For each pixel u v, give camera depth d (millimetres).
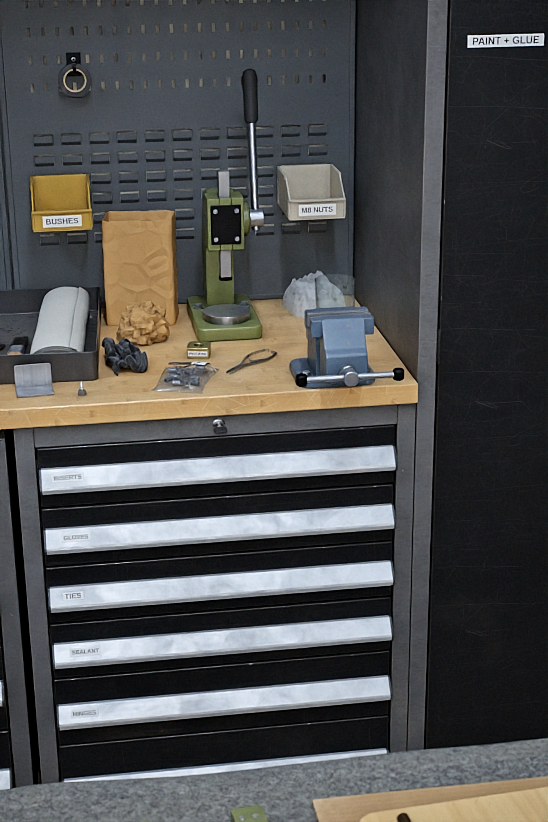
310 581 2469
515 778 1603
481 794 1570
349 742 2624
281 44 2675
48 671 2479
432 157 2258
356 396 2370
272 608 2502
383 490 2453
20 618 2459
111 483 2345
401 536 2488
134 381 2405
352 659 2563
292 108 2720
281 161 2753
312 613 2517
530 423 2449
